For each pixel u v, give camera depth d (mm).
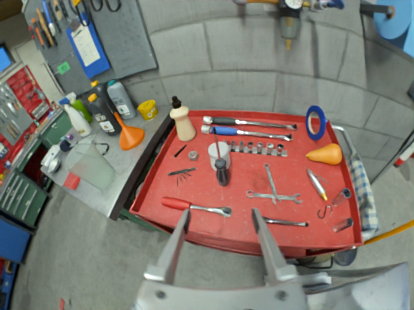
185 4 319
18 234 773
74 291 706
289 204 349
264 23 329
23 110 1122
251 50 417
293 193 365
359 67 301
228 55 451
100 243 1075
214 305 57
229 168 452
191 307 56
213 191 411
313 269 739
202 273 883
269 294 60
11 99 833
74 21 287
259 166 439
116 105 611
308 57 368
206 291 66
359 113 432
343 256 693
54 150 705
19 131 1113
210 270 892
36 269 744
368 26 178
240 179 422
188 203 377
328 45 305
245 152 479
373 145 507
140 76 587
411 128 307
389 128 392
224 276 851
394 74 227
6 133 856
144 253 1012
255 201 373
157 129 568
